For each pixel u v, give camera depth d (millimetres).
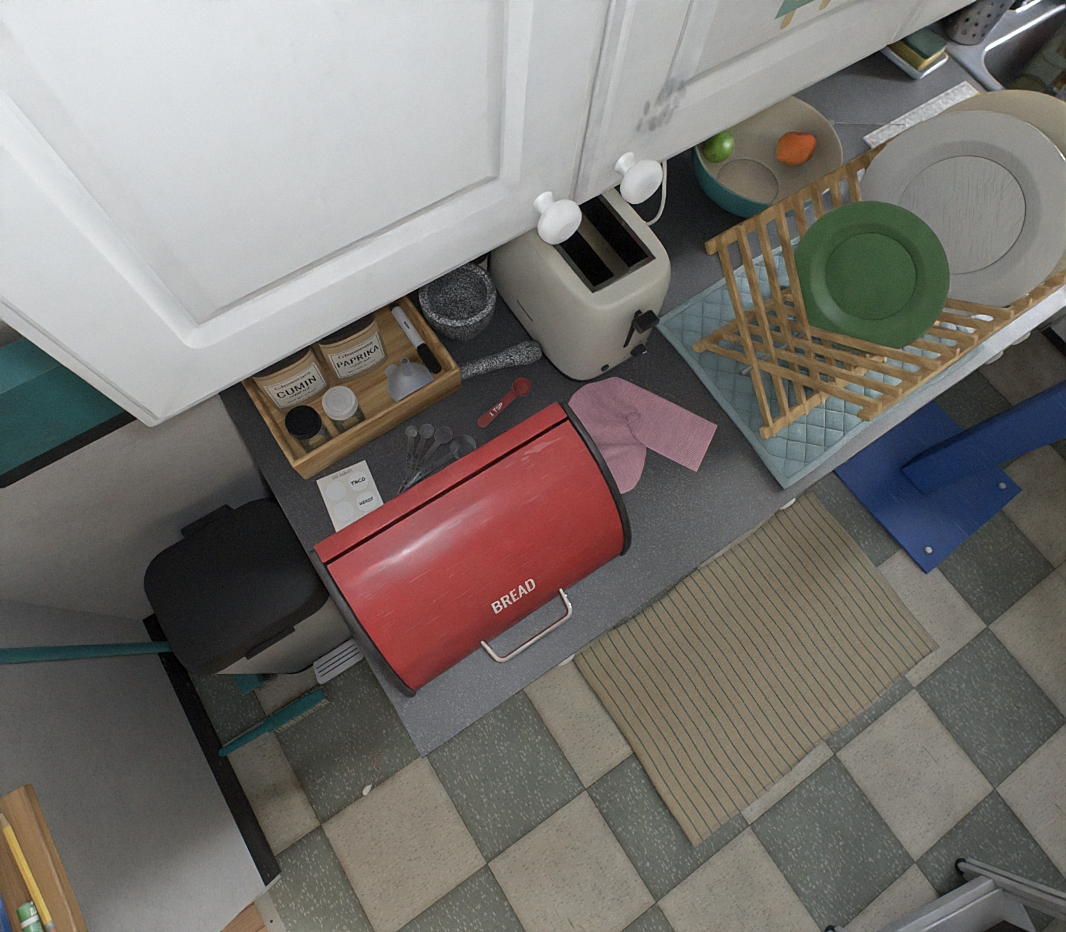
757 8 428
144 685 1418
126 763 1192
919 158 793
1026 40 1289
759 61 492
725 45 443
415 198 394
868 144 1123
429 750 773
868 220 758
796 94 1160
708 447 919
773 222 1059
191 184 297
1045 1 1271
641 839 1549
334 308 441
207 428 1049
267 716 1617
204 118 274
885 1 517
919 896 1525
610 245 801
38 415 733
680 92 472
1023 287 764
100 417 818
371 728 1615
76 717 1133
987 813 1591
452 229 442
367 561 680
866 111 1151
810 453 914
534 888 1508
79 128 249
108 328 341
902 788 1605
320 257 389
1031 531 1846
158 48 241
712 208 1065
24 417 720
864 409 730
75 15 218
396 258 433
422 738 778
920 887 1531
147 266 331
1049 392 1417
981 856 1558
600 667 1674
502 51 345
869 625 1735
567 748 1614
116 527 1145
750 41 455
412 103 331
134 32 232
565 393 941
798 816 1576
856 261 804
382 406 918
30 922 603
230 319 398
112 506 1080
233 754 1585
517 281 886
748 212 989
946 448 1695
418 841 1534
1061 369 2033
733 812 1567
